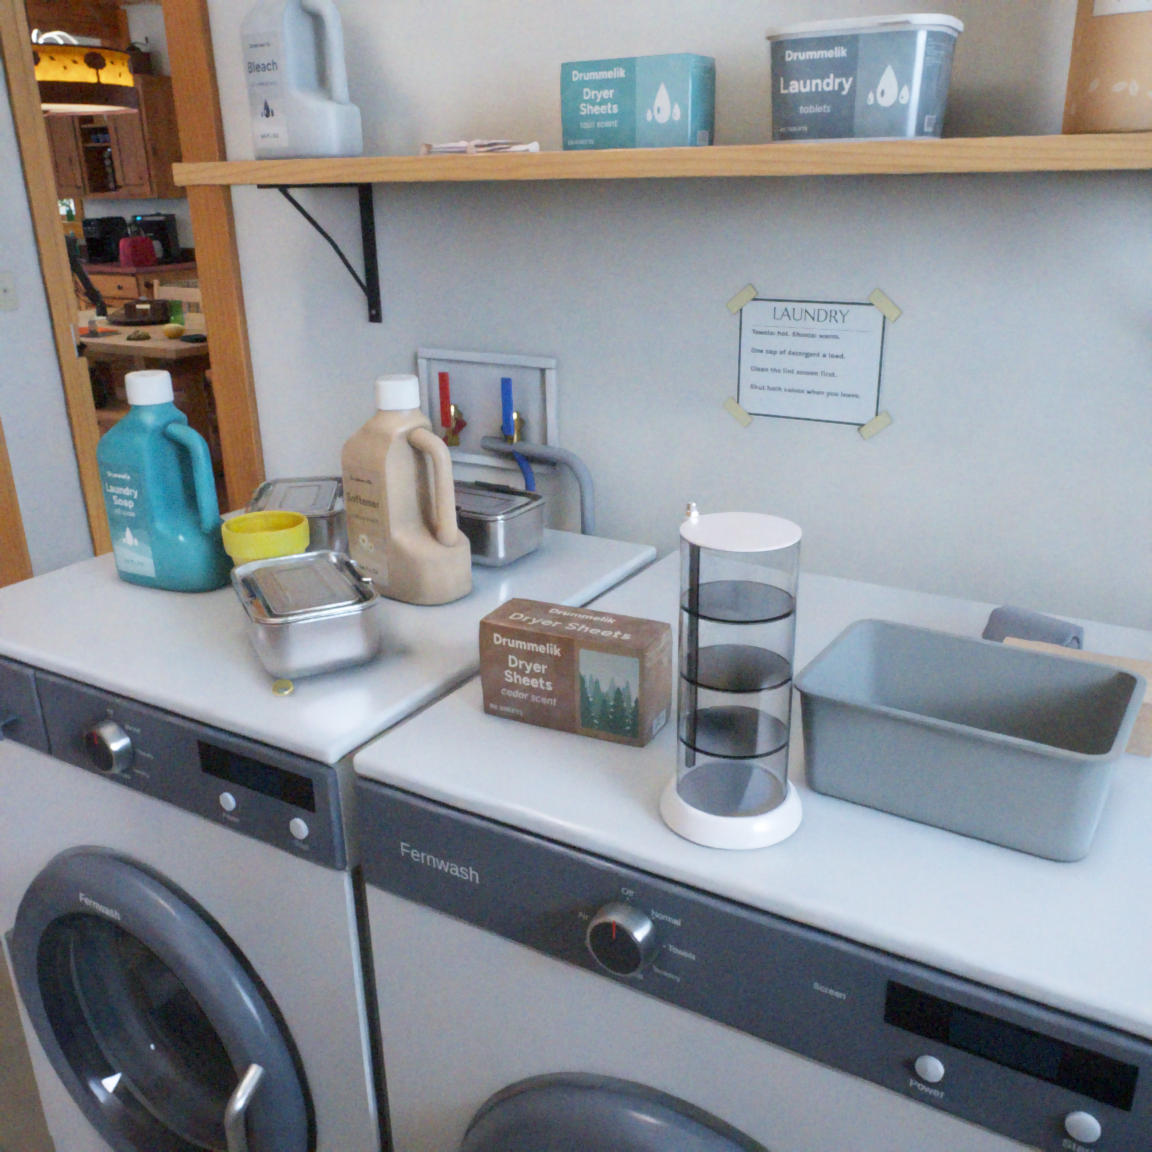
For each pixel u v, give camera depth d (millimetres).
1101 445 1273
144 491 1354
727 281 1448
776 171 1102
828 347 1403
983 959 723
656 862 841
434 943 1017
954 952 732
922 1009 753
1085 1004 692
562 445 1667
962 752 824
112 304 7994
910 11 1236
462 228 1638
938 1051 758
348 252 1766
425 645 1223
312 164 1406
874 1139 817
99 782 1241
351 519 1361
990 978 721
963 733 812
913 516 1416
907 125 1095
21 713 1276
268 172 1449
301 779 1037
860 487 1441
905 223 1309
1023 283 1263
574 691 1004
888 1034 776
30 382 3463
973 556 1392
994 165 998
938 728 828
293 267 1837
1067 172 1205
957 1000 737
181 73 1805
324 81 1539
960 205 1272
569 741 1009
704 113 1255
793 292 1406
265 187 1530
